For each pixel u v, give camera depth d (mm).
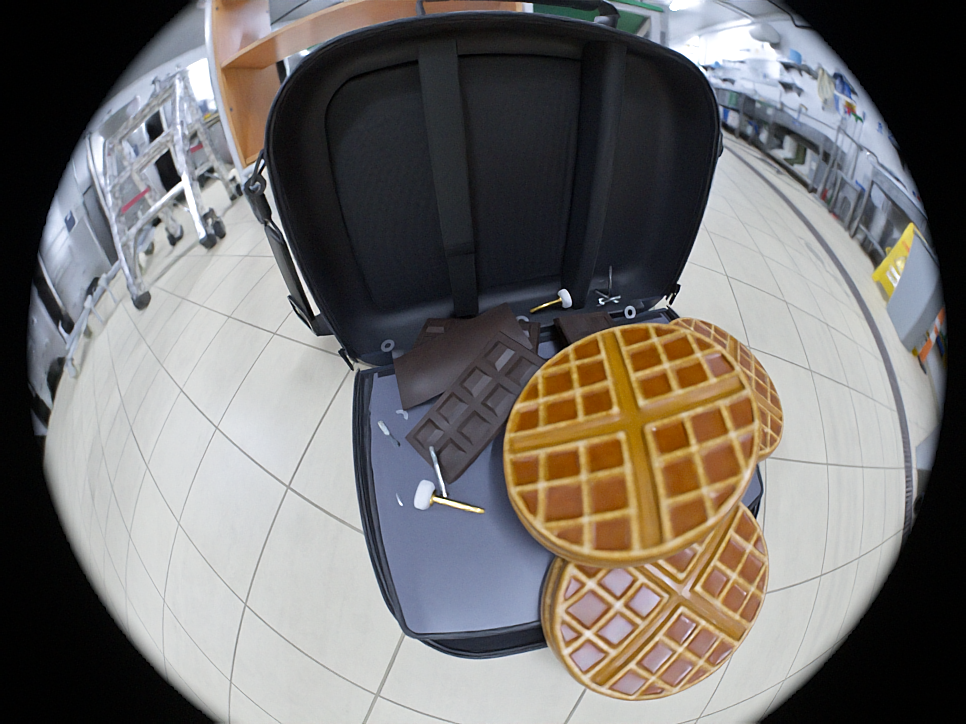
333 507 256
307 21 266
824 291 436
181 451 275
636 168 278
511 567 180
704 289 421
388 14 388
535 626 145
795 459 231
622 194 306
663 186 292
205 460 273
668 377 177
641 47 121
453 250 279
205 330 430
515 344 273
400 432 266
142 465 243
